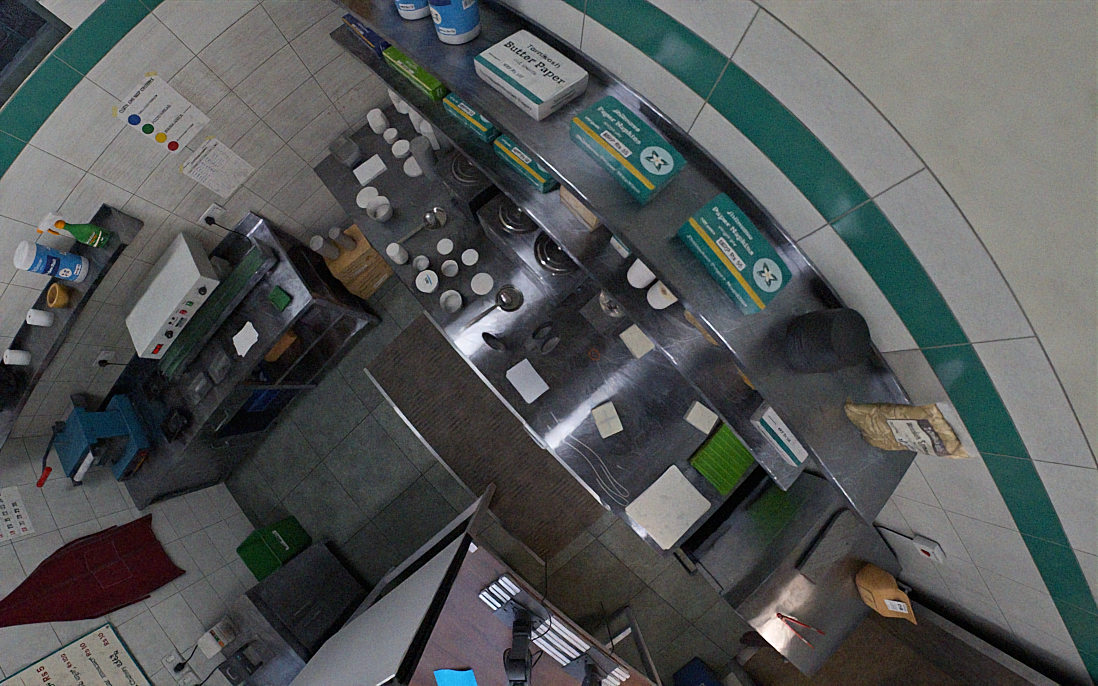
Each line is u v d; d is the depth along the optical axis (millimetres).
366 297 2369
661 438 1464
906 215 366
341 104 1455
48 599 714
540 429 1467
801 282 609
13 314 736
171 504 1591
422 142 1389
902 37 232
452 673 1288
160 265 1166
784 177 514
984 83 197
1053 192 194
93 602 867
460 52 673
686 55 479
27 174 578
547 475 2260
